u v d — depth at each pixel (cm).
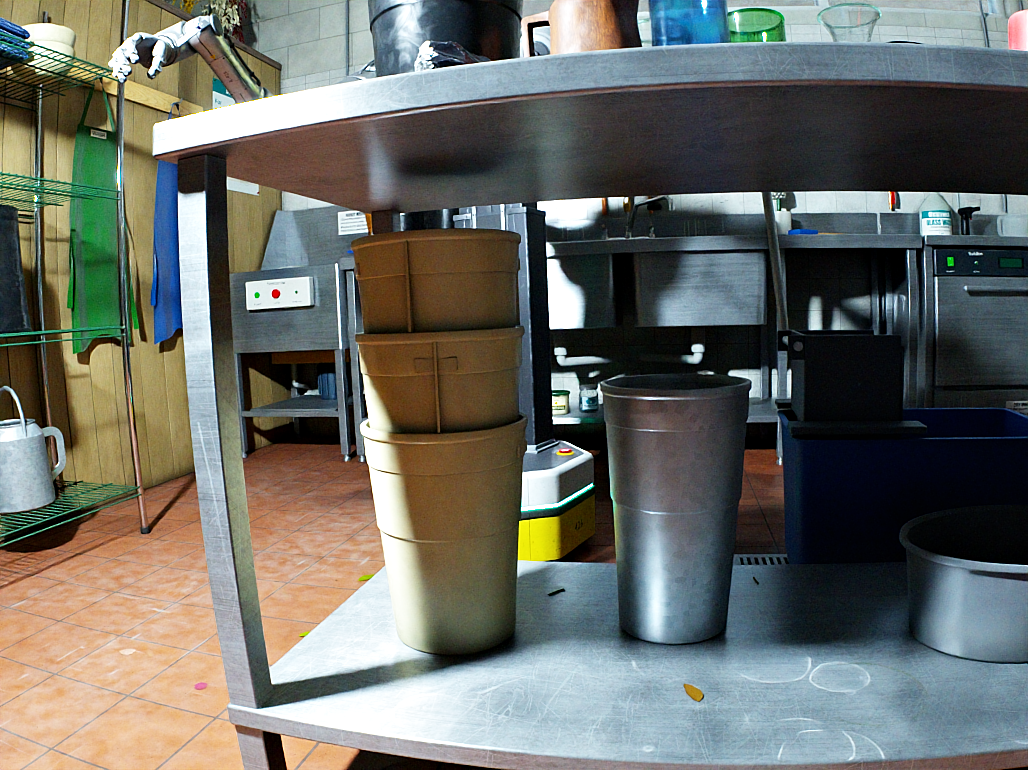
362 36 352.1
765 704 71.3
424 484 84.3
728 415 83.5
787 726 66.4
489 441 84.9
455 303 82.3
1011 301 235.6
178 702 109.5
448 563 86.2
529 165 86.4
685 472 83.7
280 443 365.1
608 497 237.2
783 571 109.7
